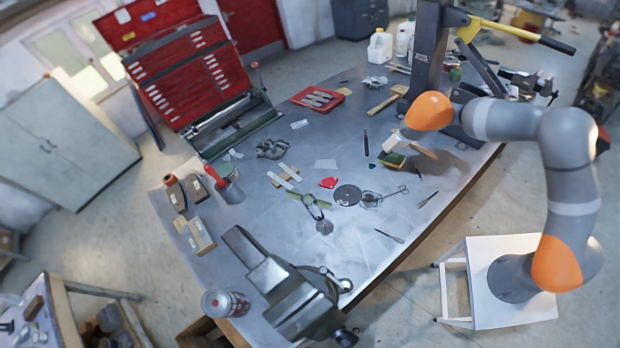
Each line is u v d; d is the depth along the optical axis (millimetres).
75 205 1887
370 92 1365
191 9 1837
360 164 1055
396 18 4505
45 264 1555
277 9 2977
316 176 1029
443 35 772
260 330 680
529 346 1193
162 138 2545
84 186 1898
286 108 1320
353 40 3667
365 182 1000
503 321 771
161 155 2365
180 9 1749
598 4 6044
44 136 1313
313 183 1009
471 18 632
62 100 1305
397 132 836
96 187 2031
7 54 917
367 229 882
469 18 628
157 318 1366
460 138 1088
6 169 1111
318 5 3243
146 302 1433
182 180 1060
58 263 1575
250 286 769
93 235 1782
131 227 1833
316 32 3496
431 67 875
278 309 509
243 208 954
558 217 503
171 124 2210
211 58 2066
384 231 874
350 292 753
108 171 2074
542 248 543
